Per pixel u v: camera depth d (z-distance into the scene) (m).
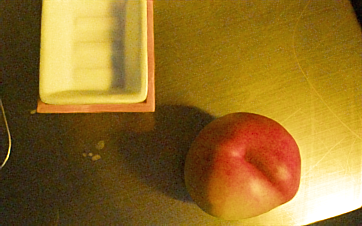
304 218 0.256
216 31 0.283
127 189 0.267
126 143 0.273
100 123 0.277
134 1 0.246
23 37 0.292
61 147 0.276
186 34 0.284
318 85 0.271
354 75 0.271
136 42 0.239
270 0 0.285
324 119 0.267
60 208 0.268
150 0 0.251
